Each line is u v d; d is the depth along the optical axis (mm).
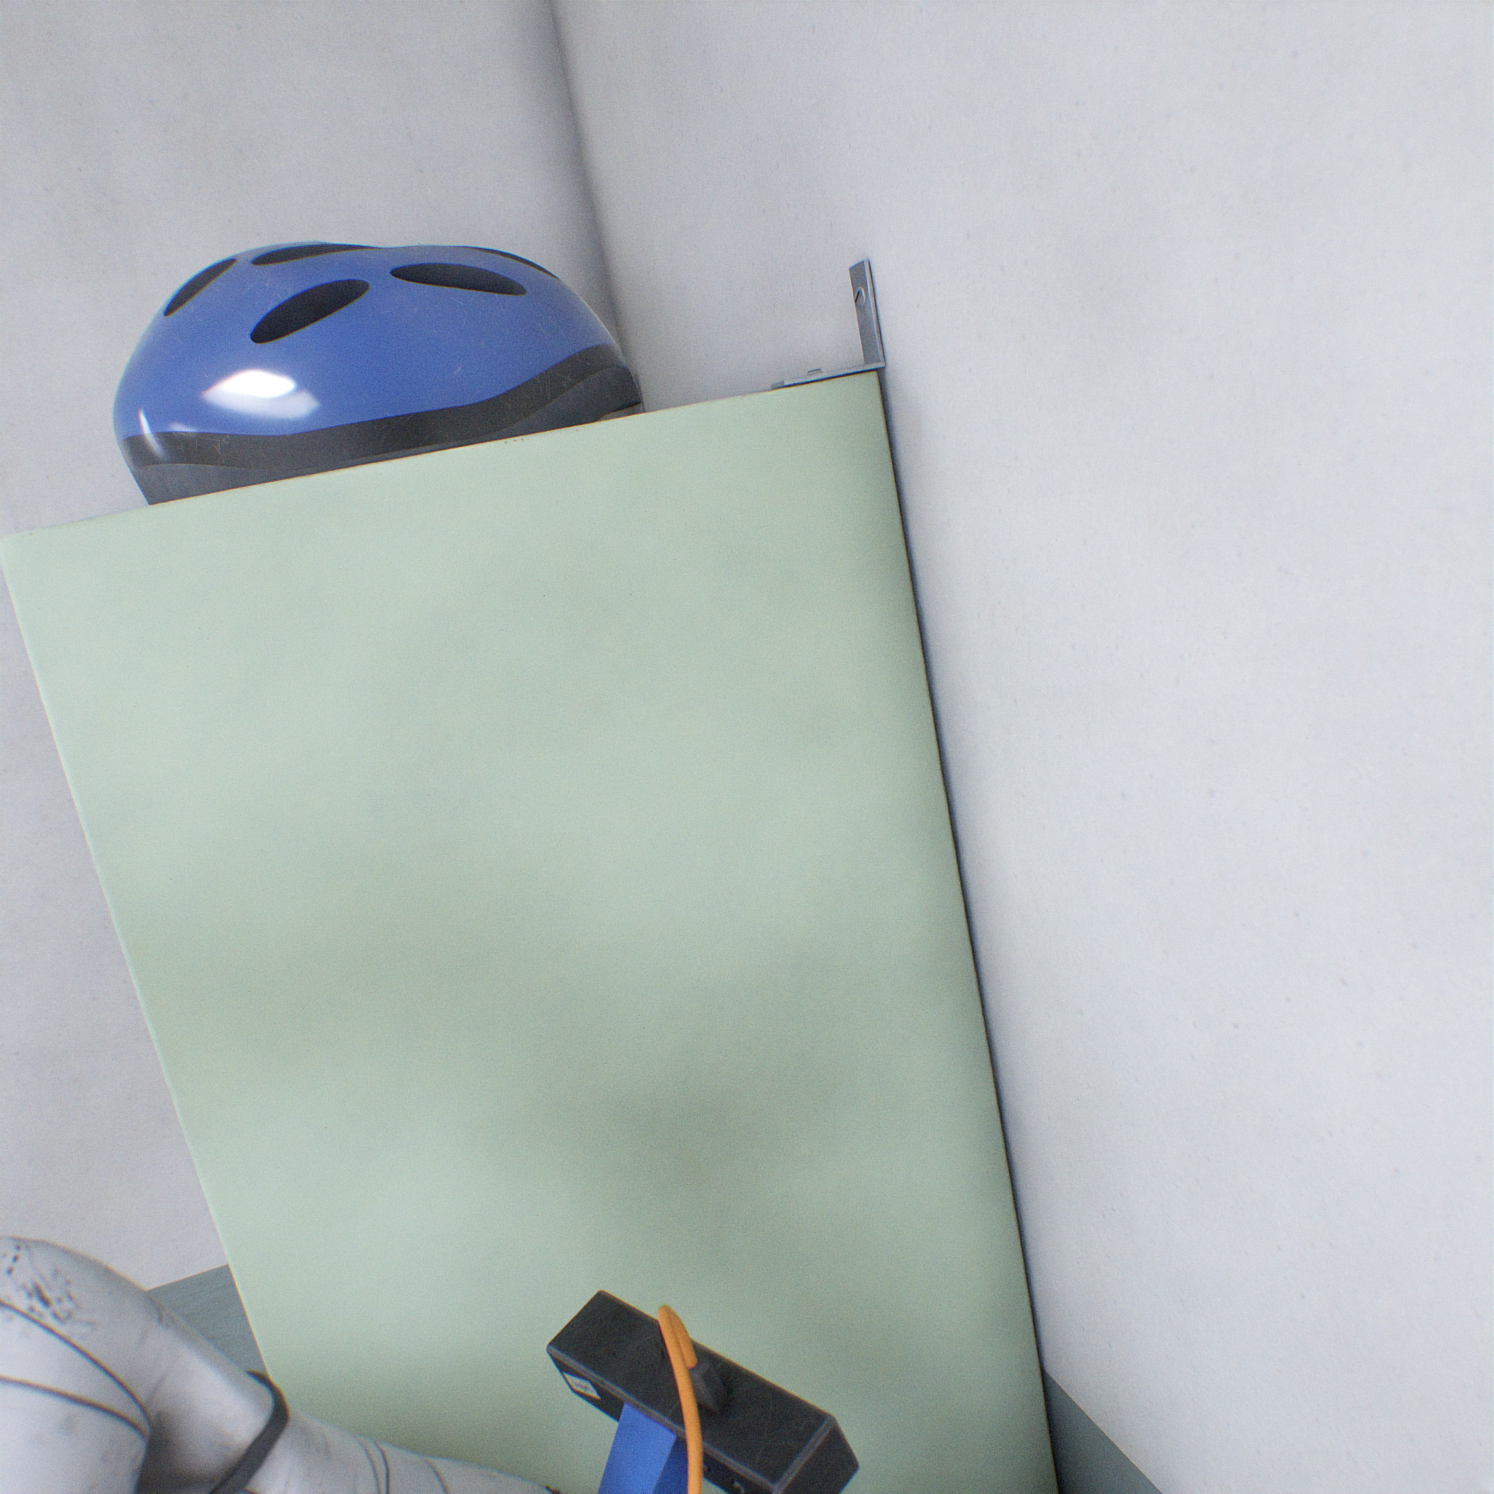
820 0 584
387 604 557
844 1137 675
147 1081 997
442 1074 597
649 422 583
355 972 576
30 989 958
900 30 528
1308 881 430
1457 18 296
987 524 566
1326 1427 494
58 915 958
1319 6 332
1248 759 443
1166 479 446
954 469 581
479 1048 601
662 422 585
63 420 909
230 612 536
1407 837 383
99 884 964
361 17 933
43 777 940
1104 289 451
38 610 512
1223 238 391
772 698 623
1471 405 323
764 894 638
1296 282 368
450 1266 612
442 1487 354
